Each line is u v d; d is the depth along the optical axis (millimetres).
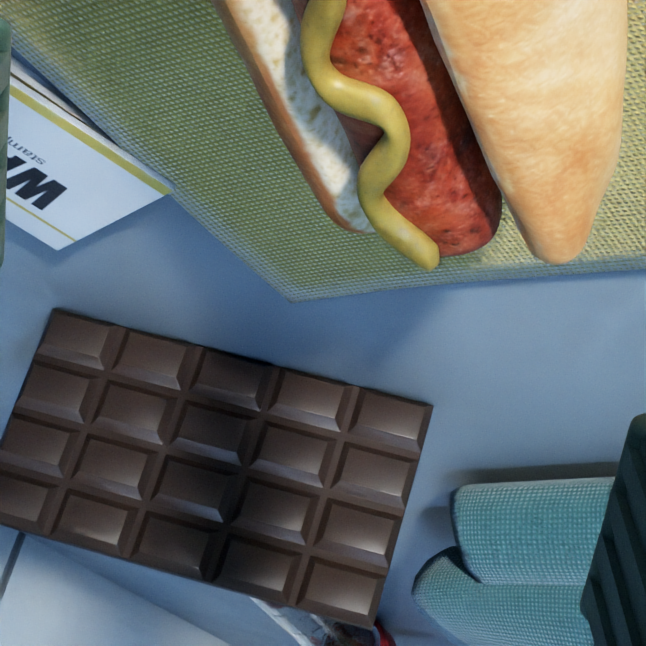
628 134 300
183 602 734
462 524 471
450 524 531
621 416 417
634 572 116
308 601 422
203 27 313
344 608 420
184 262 417
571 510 442
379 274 381
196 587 703
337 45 230
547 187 243
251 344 450
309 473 439
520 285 372
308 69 230
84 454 446
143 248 417
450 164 250
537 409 429
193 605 733
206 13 309
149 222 403
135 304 450
